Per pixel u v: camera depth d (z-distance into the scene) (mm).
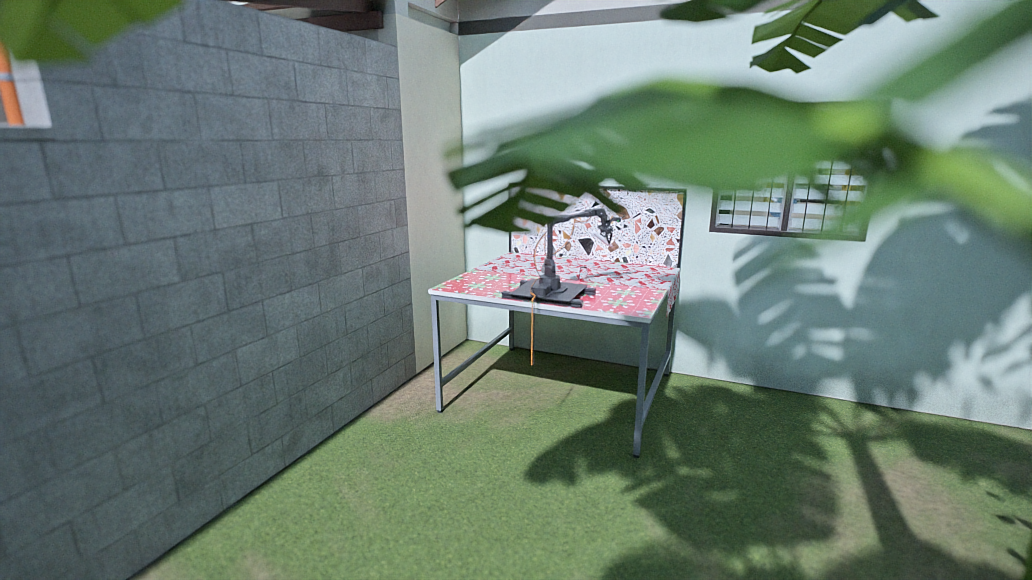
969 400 3552
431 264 4248
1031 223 332
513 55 4117
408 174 3821
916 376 3635
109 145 2011
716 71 3617
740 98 551
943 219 3349
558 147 517
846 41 3302
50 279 1884
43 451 1922
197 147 2334
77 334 1982
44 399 1907
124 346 2142
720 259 3925
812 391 3920
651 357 4329
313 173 2978
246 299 2658
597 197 1222
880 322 3633
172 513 2415
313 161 2968
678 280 3937
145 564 2324
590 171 447
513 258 4285
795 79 3456
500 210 1313
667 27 3661
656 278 3690
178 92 2230
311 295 3067
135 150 2098
